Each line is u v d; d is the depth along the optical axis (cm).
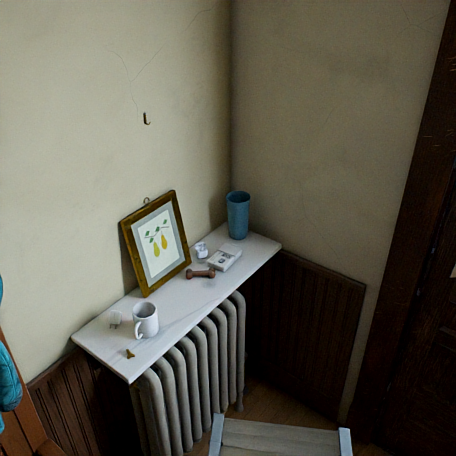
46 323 147.5
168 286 174.9
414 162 142.1
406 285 165.0
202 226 195.8
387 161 149.8
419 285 163.8
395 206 155.4
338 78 147.4
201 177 182.8
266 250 189.3
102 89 131.8
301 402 240.9
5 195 120.5
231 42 167.1
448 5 119.1
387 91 139.3
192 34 151.2
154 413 174.0
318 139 162.6
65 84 122.3
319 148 164.0
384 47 134.0
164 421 178.0
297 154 171.4
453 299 158.6
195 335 179.0
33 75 114.6
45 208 131.5
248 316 236.8
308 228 184.7
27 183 124.2
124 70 135.4
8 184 120.0
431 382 182.7
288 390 243.4
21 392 127.5
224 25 161.4
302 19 146.0
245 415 237.1
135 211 160.6
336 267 184.8
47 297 143.9
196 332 179.1
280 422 232.9
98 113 133.8
